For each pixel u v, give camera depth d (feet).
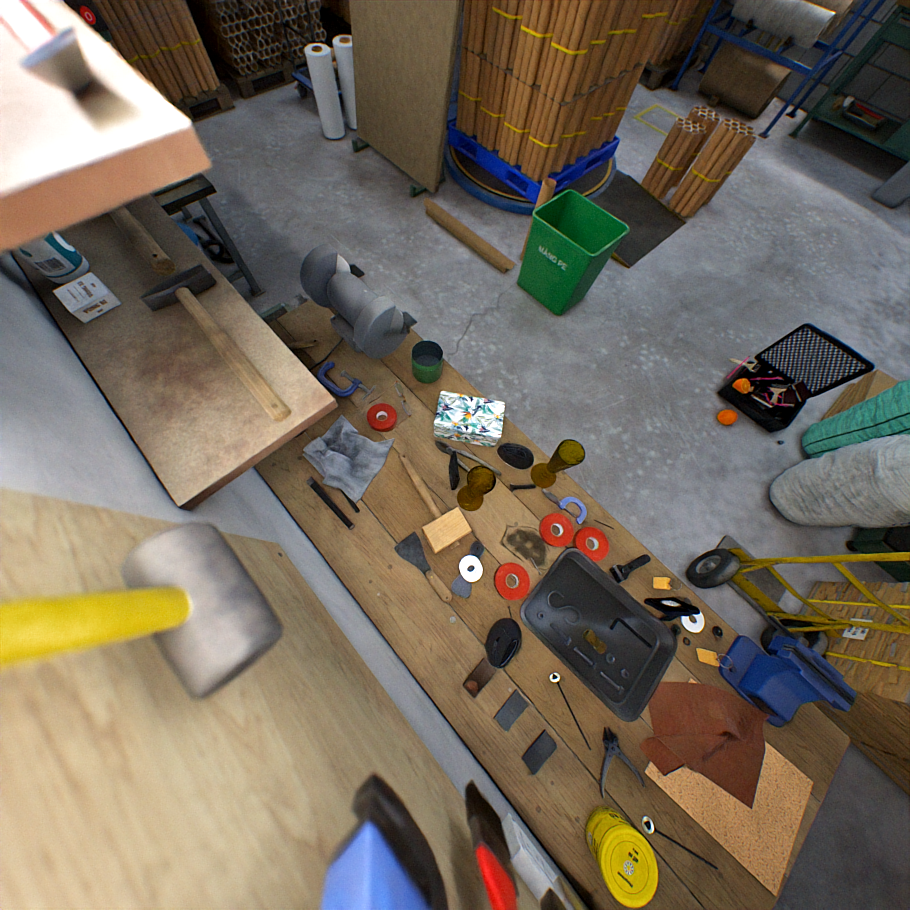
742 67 10.458
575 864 2.205
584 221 6.837
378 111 8.569
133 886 0.406
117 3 7.529
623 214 8.768
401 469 3.146
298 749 0.820
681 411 6.801
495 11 6.716
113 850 0.414
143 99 0.597
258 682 0.872
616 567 2.893
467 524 2.786
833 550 5.897
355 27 7.726
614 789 2.357
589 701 2.542
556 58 6.470
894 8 9.317
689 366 7.229
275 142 9.415
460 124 8.869
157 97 0.602
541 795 2.326
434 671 2.565
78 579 0.640
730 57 10.542
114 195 0.579
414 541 2.903
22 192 0.510
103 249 1.762
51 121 0.562
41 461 0.875
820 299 8.169
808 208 9.478
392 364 3.571
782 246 8.823
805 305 8.069
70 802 0.412
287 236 8.085
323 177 8.957
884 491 4.549
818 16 8.981
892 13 8.484
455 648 2.628
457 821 1.277
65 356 1.429
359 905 0.449
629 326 7.561
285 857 0.595
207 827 0.522
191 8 9.299
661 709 2.540
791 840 2.291
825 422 6.195
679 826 2.300
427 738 1.855
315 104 10.201
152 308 1.613
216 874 0.488
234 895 0.488
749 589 5.444
